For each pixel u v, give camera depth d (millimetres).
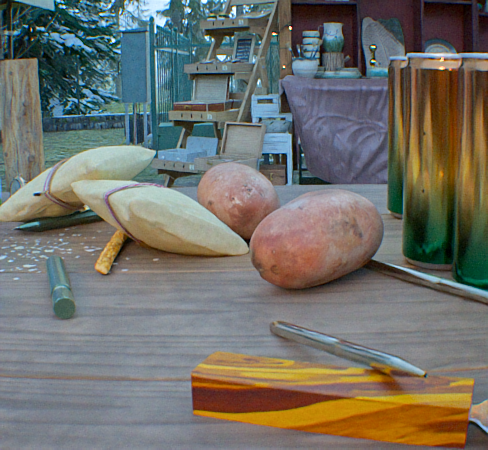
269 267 421
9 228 635
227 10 4323
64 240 586
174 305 422
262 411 274
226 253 524
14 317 401
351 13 4262
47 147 8595
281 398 270
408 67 463
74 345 360
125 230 539
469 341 352
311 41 4100
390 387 265
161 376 323
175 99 8700
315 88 3559
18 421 276
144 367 333
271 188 551
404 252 493
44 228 618
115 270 496
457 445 248
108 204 527
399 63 608
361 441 260
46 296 440
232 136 3709
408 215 483
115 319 399
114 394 304
